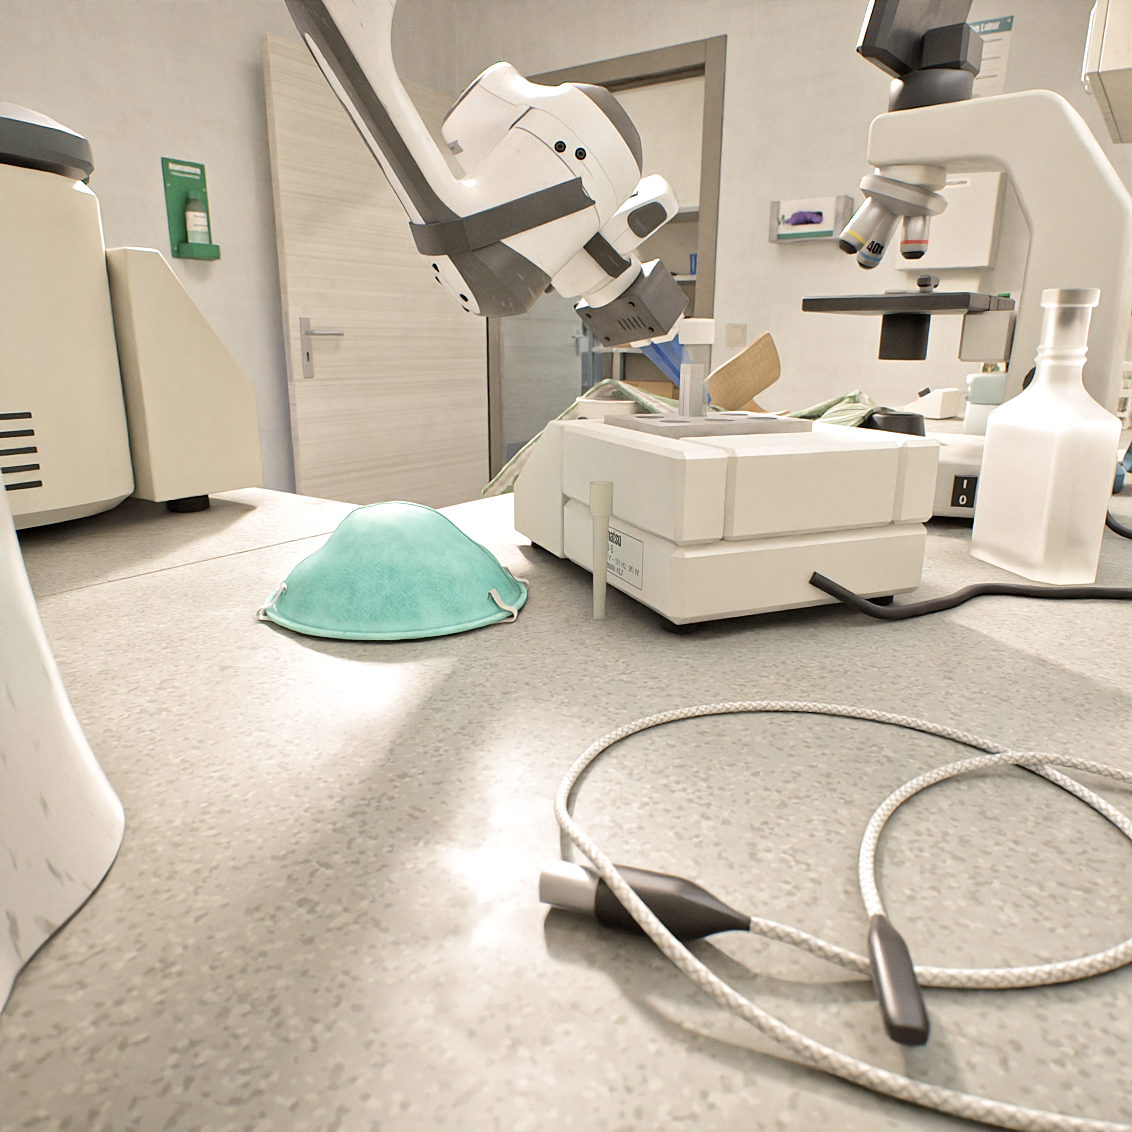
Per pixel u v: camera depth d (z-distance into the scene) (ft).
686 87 17.170
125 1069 0.530
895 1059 0.541
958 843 0.773
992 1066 0.536
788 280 9.825
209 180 9.216
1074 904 0.690
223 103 9.209
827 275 9.561
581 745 0.955
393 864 0.738
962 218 8.314
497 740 0.966
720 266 10.262
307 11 1.682
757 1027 0.547
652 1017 0.573
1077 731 0.997
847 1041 0.554
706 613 1.275
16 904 0.611
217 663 1.189
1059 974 0.601
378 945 0.639
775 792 0.858
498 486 2.687
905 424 2.308
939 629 1.346
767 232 9.849
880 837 0.782
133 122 8.484
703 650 1.249
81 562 1.715
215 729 0.989
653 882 0.648
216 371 2.168
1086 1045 0.552
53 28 7.789
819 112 9.250
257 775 0.886
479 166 2.000
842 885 0.713
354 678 1.139
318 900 0.690
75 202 1.815
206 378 2.148
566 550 1.620
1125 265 1.902
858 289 9.401
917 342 2.267
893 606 1.461
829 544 1.334
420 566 1.322
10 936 0.601
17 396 1.749
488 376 12.832
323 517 2.156
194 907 0.681
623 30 10.344
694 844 0.769
